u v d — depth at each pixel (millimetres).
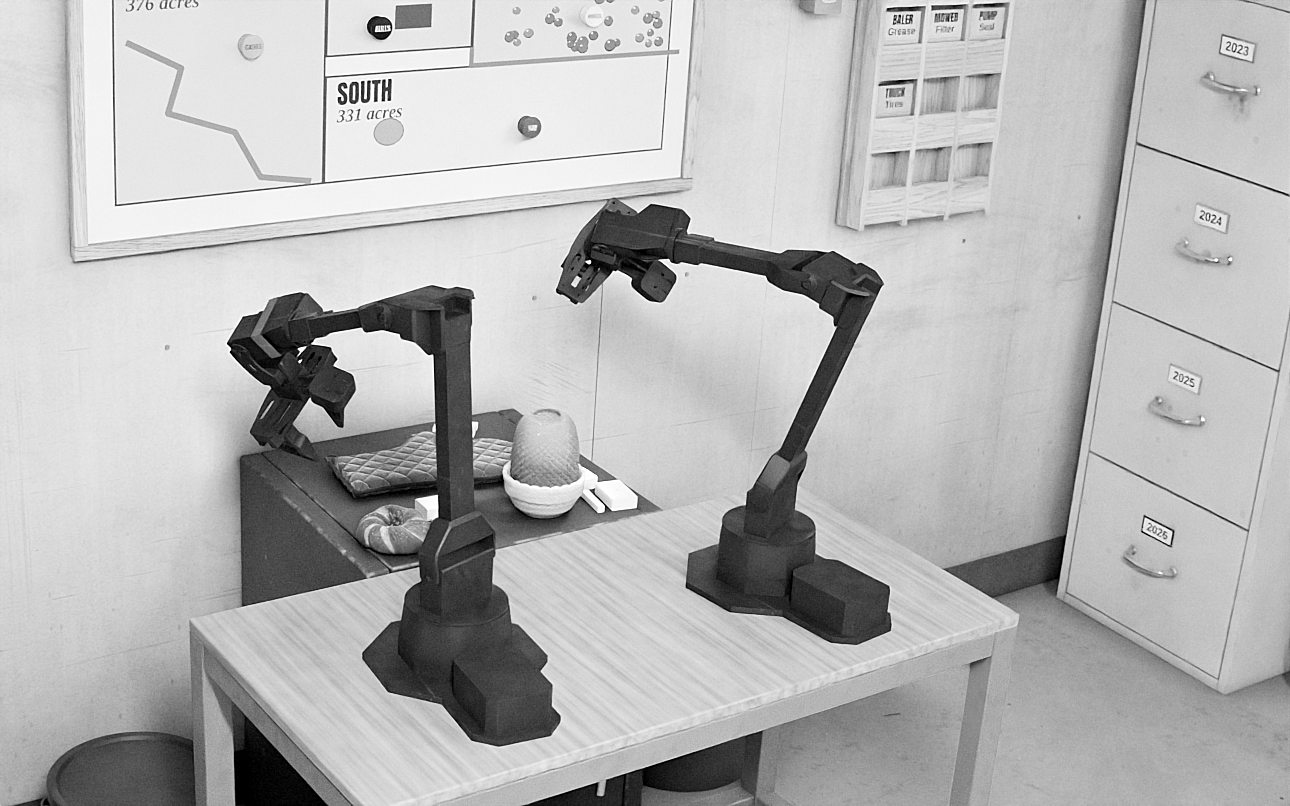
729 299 3384
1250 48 3435
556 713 2217
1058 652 3841
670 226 2499
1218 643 3706
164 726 3028
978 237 3675
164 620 2966
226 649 2315
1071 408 3995
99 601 2891
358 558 2645
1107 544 3923
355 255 2944
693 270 3318
